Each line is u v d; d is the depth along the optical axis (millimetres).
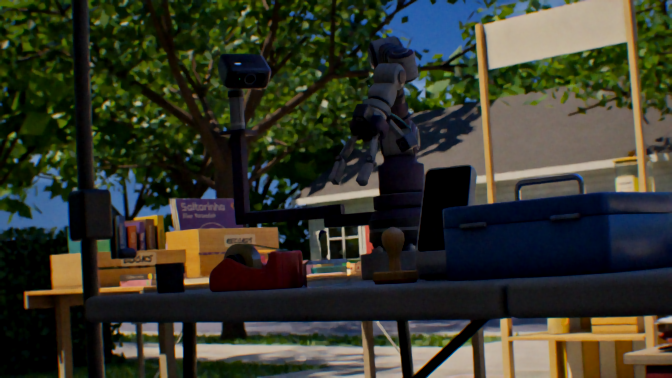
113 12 10426
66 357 3924
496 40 5770
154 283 3520
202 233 4073
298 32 13326
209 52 14562
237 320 1621
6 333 9210
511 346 5711
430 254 1540
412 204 2018
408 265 1979
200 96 14031
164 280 1846
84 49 2603
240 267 1681
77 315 9787
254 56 2190
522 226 1360
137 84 12221
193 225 4248
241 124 2209
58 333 3941
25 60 12552
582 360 5917
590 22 5359
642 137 5135
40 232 9743
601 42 5316
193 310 1689
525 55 5639
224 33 11351
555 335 5585
